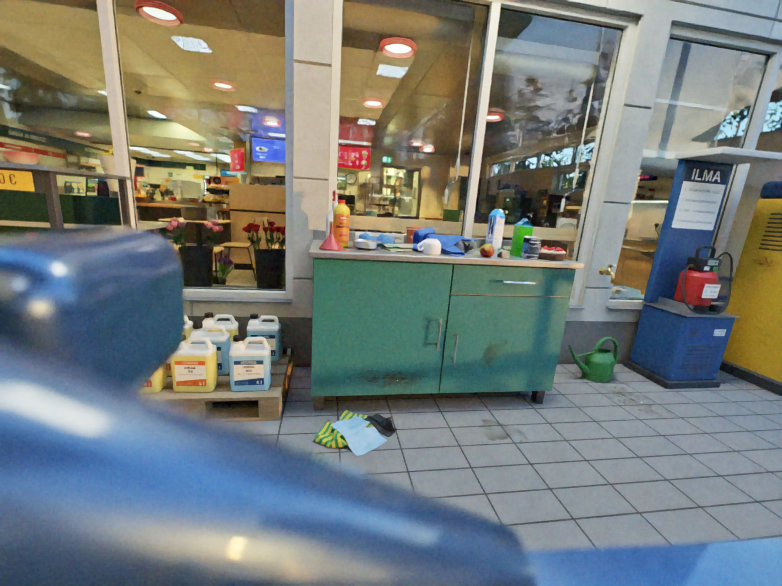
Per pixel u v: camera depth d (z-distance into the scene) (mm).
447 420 1817
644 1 2066
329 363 1732
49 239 174
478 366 1871
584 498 1367
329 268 1615
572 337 2574
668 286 2488
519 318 1837
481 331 1821
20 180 1324
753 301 2504
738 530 1268
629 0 2051
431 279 1706
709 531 1256
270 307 2168
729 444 1775
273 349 2031
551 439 1718
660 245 2415
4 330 141
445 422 1798
